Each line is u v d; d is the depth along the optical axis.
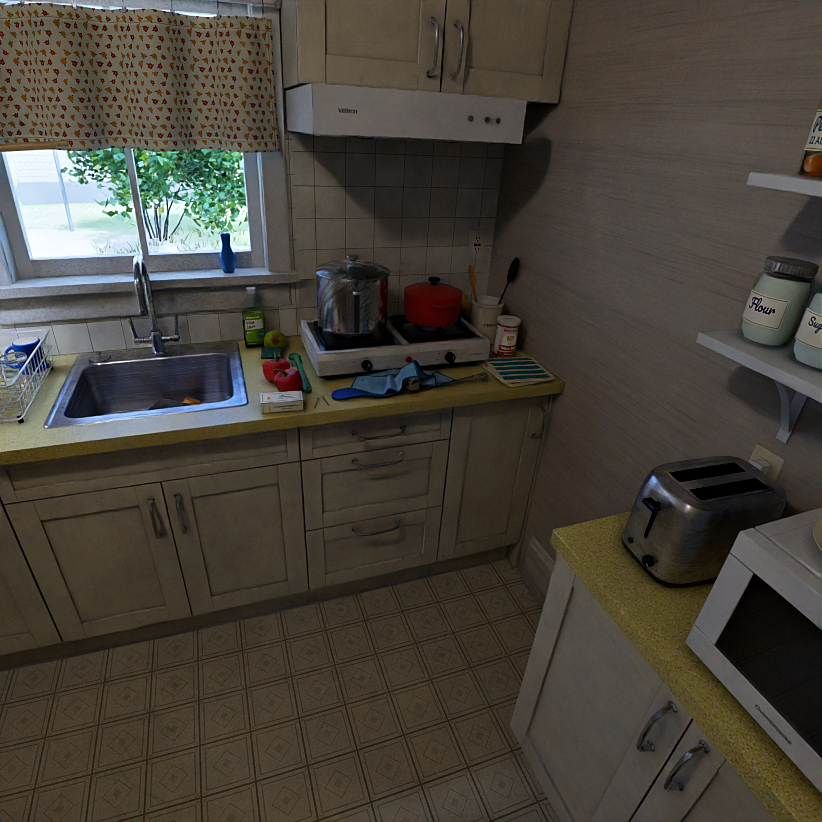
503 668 1.794
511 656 1.837
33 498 1.360
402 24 1.353
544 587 1.988
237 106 1.512
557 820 1.384
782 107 0.963
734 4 1.019
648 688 0.945
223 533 1.631
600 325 1.545
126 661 1.736
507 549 2.237
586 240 1.556
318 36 1.298
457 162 1.882
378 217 1.884
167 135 1.492
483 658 1.825
